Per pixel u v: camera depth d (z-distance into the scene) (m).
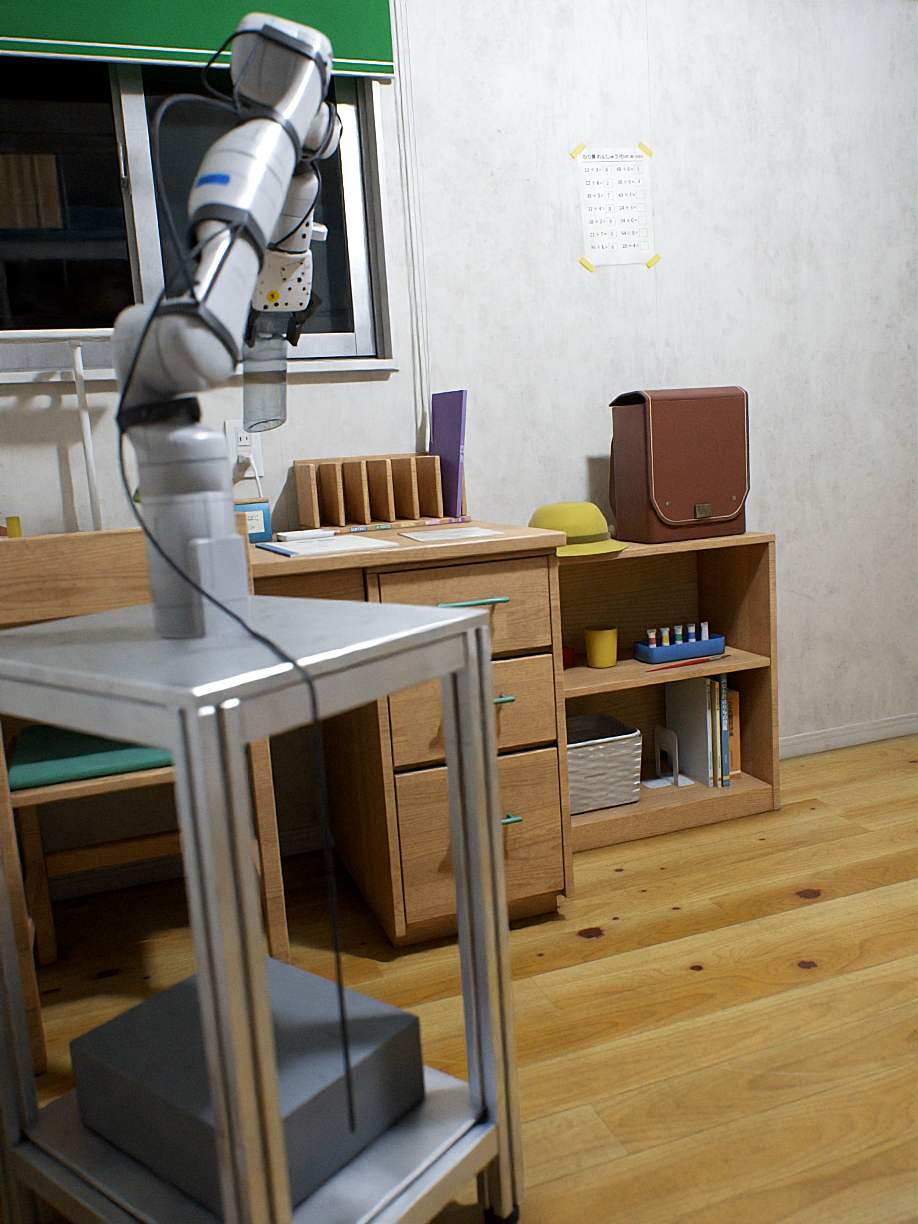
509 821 1.720
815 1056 1.396
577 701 2.420
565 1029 1.499
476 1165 1.068
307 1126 0.983
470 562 1.673
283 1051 1.063
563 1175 1.201
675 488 2.140
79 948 1.856
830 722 2.698
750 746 2.357
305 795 2.227
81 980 1.738
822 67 2.441
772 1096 1.318
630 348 2.360
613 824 2.160
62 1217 1.187
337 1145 1.018
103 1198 1.021
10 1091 1.106
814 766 2.578
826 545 2.621
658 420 2.105
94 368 2.021
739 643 2.352
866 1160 1.193
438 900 1.728
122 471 0.940
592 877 2.012
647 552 2.102
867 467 2.635
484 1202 1.128
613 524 2.403
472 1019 1.093
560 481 2.342
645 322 2.365
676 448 2.129
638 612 2.446
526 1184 1.191
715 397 2.150
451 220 2.178
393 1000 1.609
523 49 2.185
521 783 1.754
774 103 2.409
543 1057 1.435
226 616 1.009
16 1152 1.101
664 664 2.251
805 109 2.440
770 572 2.214
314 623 1.024
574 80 2.233
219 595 1.001
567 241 2.274
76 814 2.066
